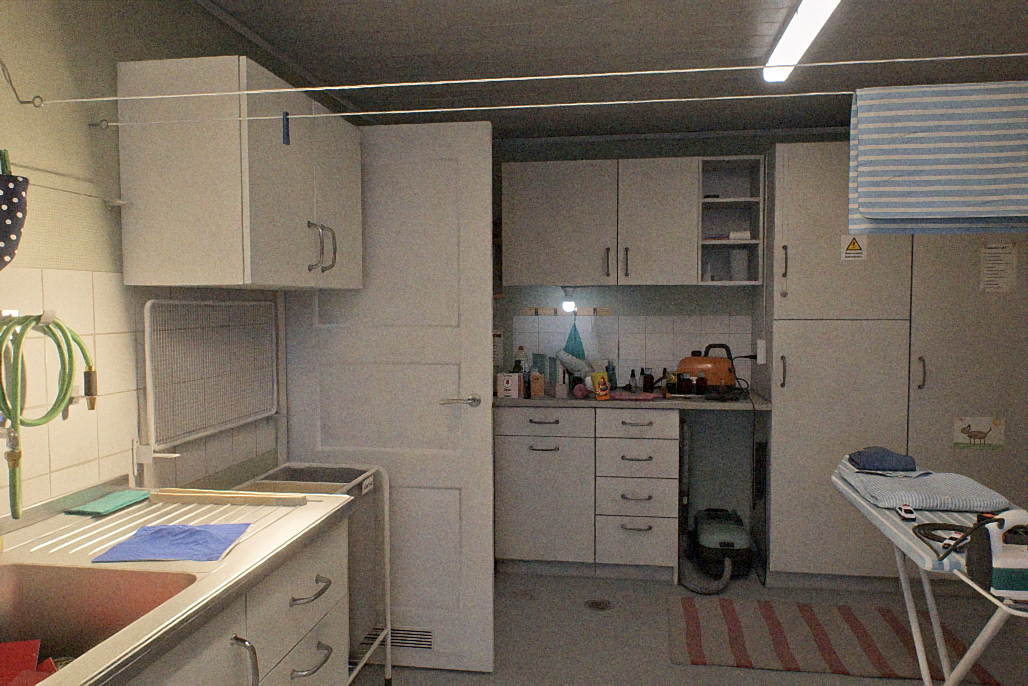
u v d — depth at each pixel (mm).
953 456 3339
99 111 1802
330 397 2760
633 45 2665
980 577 1295
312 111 2185
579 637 3026
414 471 2722
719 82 3117
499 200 4187
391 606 2774
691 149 4018
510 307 4210
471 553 2706
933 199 1473
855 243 3352
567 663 2808
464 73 2984
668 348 4084
